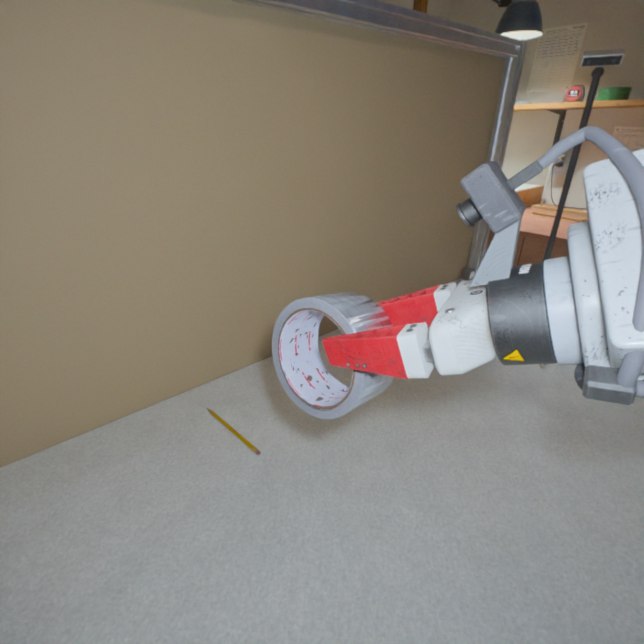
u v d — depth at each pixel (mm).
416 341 222
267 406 779
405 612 447
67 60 519
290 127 768
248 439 696
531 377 866
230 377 870
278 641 422
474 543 521
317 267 947
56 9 495
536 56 1751
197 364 819
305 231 884
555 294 201
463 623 437
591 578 480
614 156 170
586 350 182
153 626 435
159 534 534
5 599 461
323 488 601
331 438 698
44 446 673
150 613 447
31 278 577
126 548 516
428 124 1029
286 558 504
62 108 533
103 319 664
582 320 179
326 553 509
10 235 544
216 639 424
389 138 954
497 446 679
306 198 854
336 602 457
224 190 725
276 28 684
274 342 337
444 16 1965
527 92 1818
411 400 794
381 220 1040
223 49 639
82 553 510
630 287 153
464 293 255
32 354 613
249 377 869
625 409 767
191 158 666
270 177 778
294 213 847
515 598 460
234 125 695
